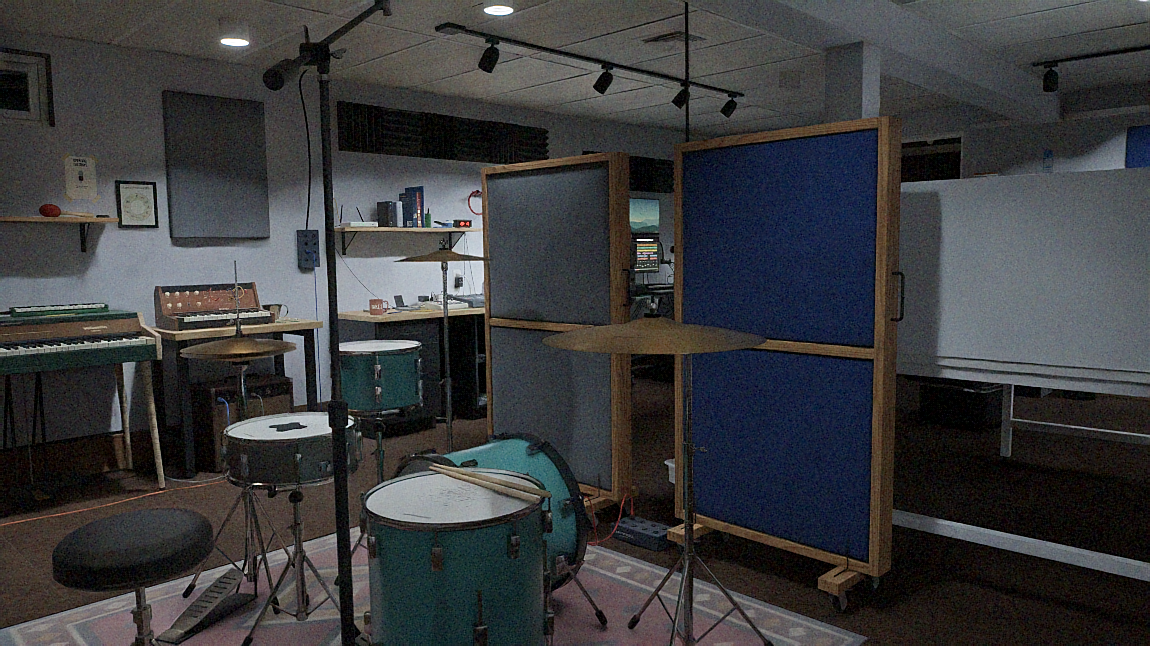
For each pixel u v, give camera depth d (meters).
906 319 2.624
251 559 2.636
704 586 2.658
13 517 3.469
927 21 3.890
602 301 3.166
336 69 4.773
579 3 3.567
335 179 5.063
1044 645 2.233
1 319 3.613
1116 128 5.619
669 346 1.593
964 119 6.331
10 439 3.885
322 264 5.032
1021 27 4.042
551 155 6.410
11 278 3.852
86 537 1.807
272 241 4.789
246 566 2.883
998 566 2.789
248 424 2.361
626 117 6.719
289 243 4.867
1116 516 3.269
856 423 2.437
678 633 2.058
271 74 1.170
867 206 2.360
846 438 2.465
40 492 3.594
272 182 4.768
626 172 3.114
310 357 4.471
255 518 2.583
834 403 2.486
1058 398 5.756
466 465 2.296
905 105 6.310
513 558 1.661
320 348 5.055
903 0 3.579
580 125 6.629
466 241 5.815
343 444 1.405
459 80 5.148
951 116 6.399
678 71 4.982
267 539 3.169
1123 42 4.366
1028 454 4.253
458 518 1.668
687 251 2.864
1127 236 2.184
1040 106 5.373
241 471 2.139
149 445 4.342
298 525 2.326
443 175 5.662
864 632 2.333
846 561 2.492
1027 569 2.758
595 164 3.136
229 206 4.541
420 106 5.490
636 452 4.438
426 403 4.980
